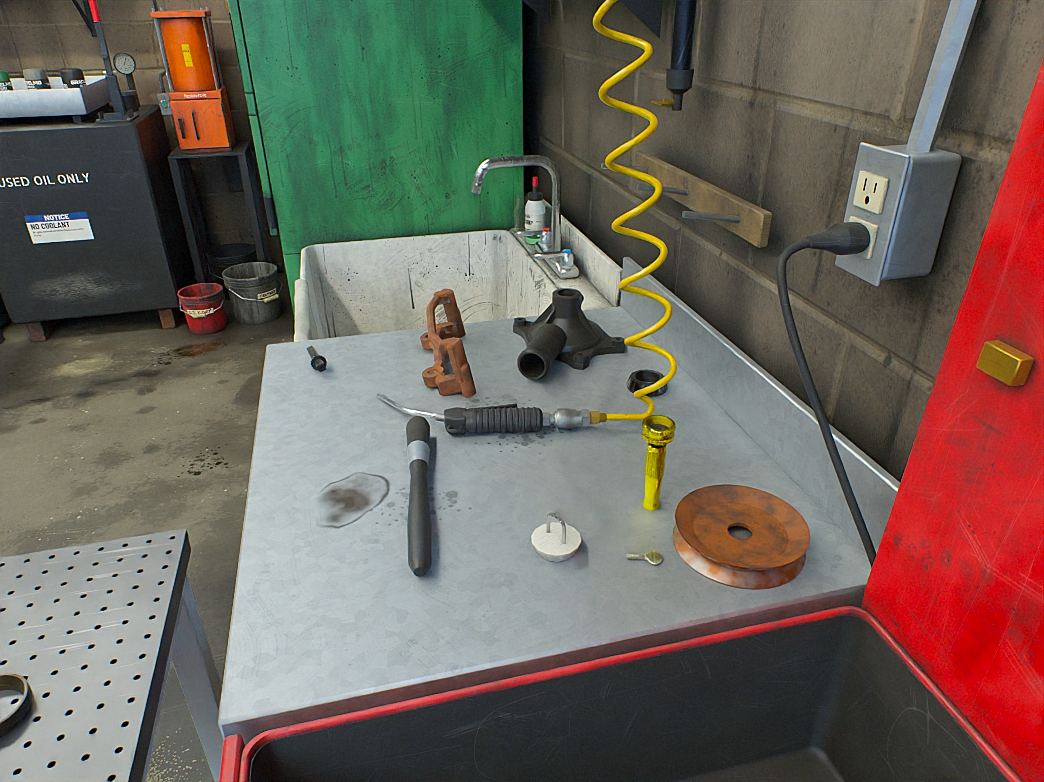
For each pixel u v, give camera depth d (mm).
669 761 695
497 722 604
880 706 643
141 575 783
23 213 3057
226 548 2078
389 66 1553
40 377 3022
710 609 655
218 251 3809
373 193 1669
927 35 608
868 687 656
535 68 1739
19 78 3299
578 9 1405
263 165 1588
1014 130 542
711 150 980
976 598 533
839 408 785
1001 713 521
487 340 1164
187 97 3278
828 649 672
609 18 1263
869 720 661
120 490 2326
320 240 1690
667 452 878
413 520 730
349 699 581
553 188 1454
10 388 2939
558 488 816
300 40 1490
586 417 909
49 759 595
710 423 935
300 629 639
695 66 997
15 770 588
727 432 916
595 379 1044
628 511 779
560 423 908
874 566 637
